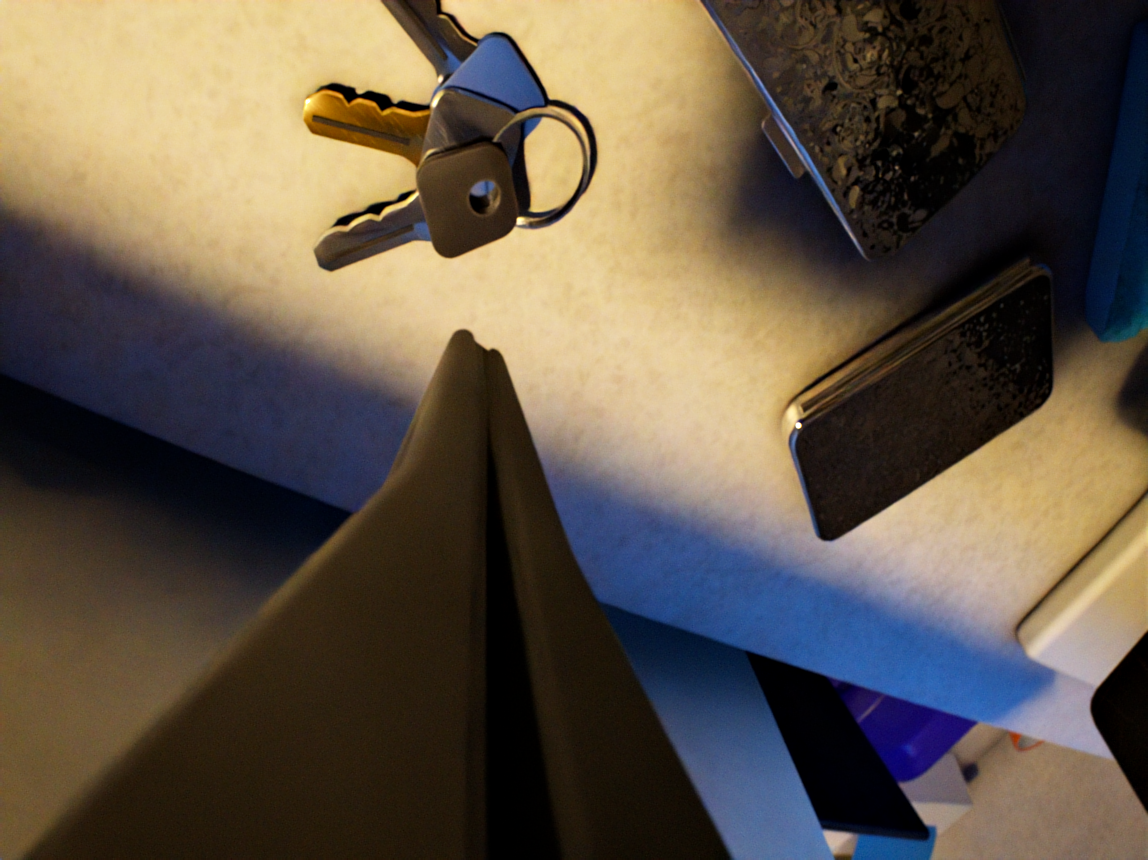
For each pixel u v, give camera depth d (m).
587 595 0.066
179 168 0.186
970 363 0.265
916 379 0.264
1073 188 0.245
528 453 0.078
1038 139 0.231
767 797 0.326
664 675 0.340
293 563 0.257
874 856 1.082
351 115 0.184
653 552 0.304
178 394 0.222
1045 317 0.260
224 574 0.236
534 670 0.056
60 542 0.206
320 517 0.278
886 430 0.275
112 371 0.213
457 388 0.078
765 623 0.348
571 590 0.065
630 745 0.056
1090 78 0.222
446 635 0.052
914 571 0.352
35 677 0.178
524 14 0.184
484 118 0.192
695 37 0.195
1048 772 1.116
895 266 0.249
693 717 0.333
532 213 0.214
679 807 0.054
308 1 0.172
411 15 0.176
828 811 0.481
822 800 0.488
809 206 0.230
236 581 0.238
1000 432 0.289
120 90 0.172
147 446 0.249
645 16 0.190
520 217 0.214
